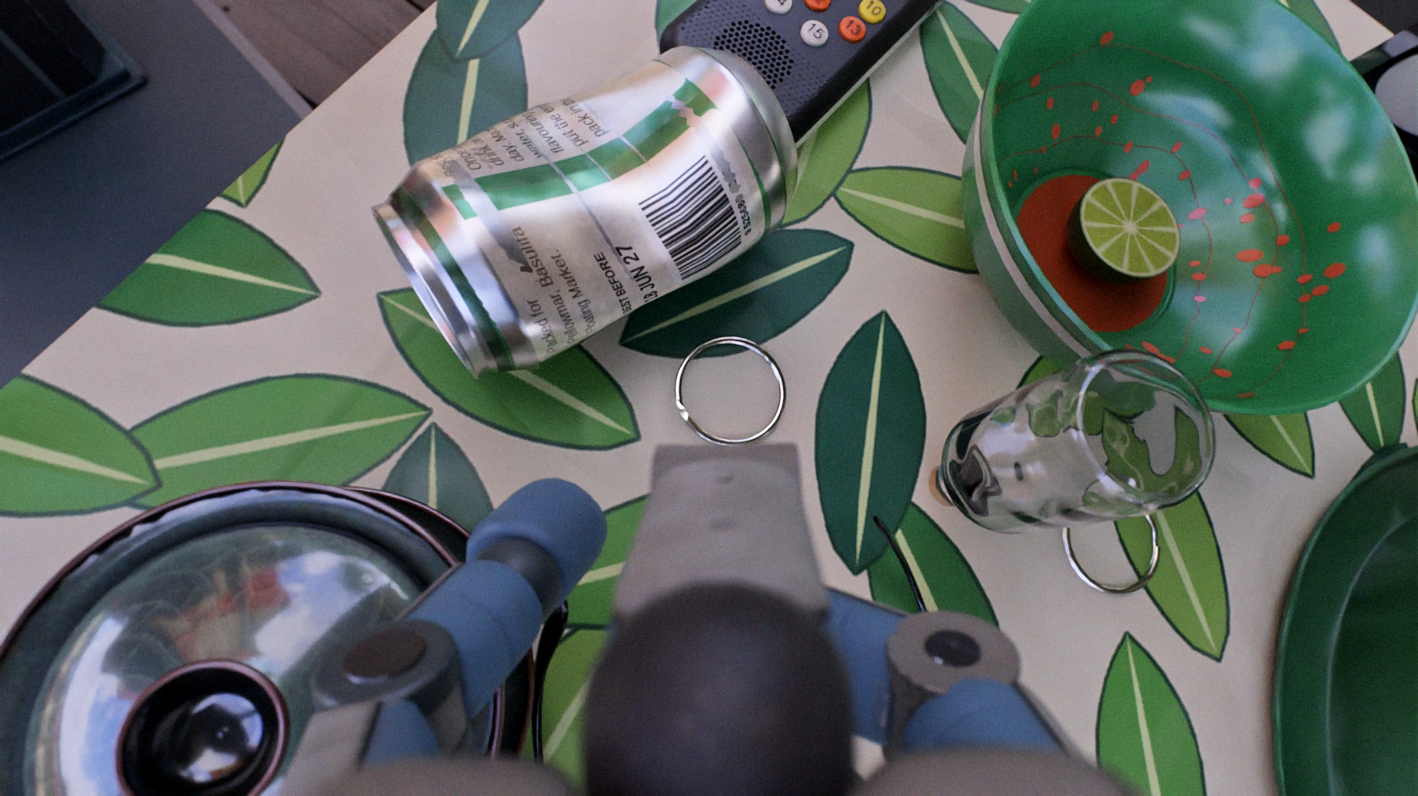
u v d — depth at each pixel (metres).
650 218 0.231
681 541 0.078
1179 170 0.313
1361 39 0.379
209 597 0.162
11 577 0.215
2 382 0.658
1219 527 0.296
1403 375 0.333
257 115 0.758
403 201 0.209
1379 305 0.261
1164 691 0.276
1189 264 0.311
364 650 0.128
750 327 0.278
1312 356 0.266
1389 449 0.322
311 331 0.247
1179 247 0.289
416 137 0.270
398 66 0.275
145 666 0.155
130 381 0.233
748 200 0.234
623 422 0.261
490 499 0.246
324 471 0.238
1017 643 0.269
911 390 0.285
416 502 0.224
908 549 0.269
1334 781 0.272
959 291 0.299
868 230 0.298
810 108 0.285
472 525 0.243
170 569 0.166
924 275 0.298
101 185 0.713
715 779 0.054
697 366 0.271
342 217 0.258
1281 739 0.268
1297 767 0.273
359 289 0.254
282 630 0.161
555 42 0.290
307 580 0.168
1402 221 0.266
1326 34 0.375
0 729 0.158
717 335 0.275
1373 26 0.383
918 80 0.320
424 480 0.243
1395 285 0.260
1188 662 0.280
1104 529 0.286
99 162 0.717
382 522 0.181
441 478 0.245
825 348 0.282
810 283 0.287
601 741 0.058
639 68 0.248
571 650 0.240
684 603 0.063
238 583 0.164
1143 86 0.305
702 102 0.230
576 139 0.242
